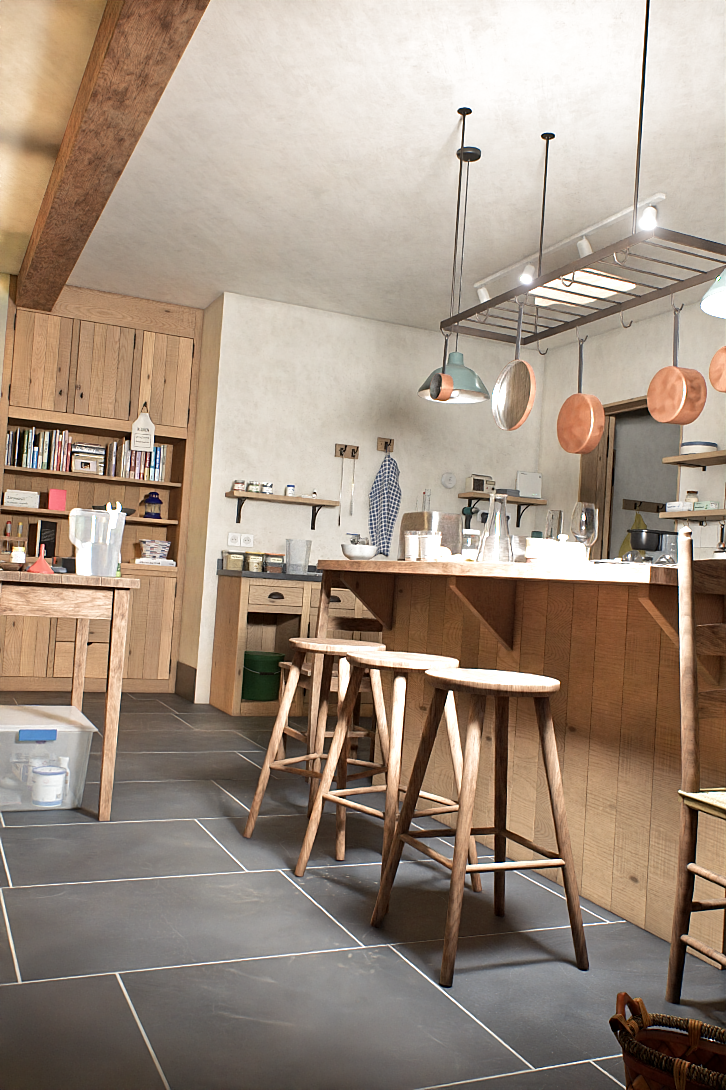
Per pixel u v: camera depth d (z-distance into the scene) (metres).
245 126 3.951
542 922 2.502
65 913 2.341
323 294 6.197
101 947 2.148
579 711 2.807
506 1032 1.866
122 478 6.569
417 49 3.302
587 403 3.503
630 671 2.619
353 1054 1.739
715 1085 1.449
